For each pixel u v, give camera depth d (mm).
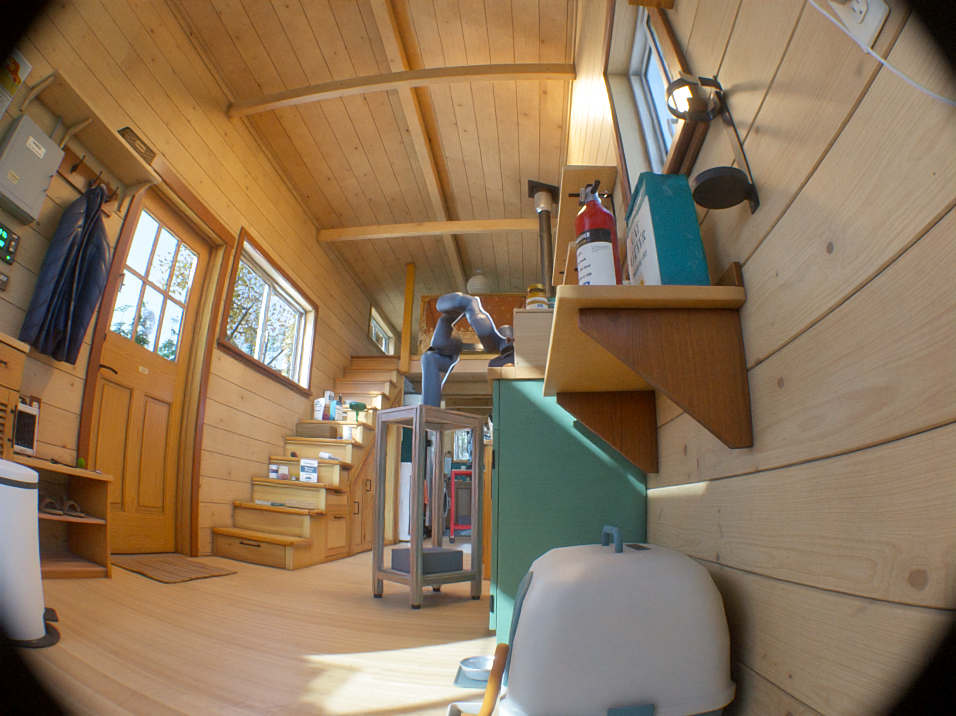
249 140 3250
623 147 1624
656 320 777
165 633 1057
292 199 4097
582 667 602
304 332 4619
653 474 1349
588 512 1412
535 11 2427
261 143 3413
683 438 1086
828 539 448
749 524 687
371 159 4081
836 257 458
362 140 3824
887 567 320
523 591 788
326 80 3102
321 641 1337
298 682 952
